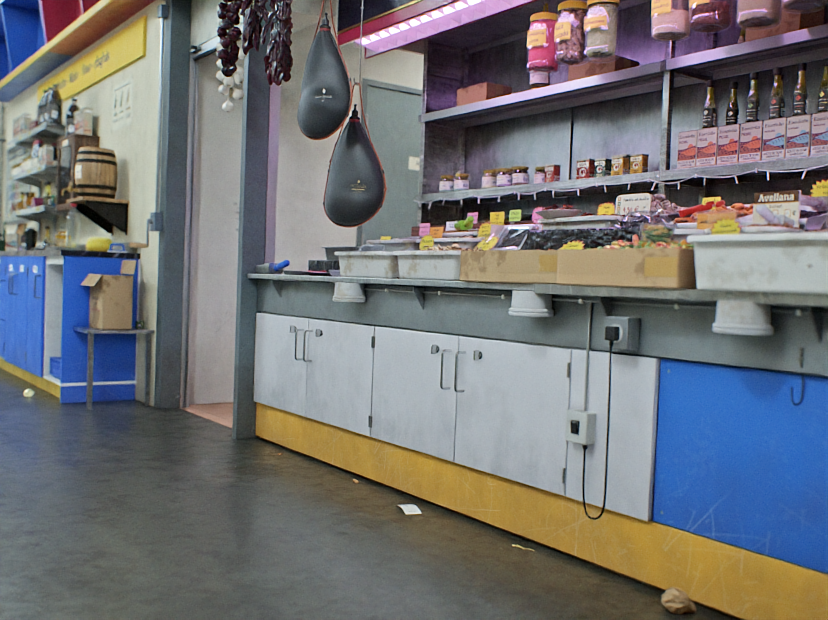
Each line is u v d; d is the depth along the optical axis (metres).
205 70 5.204
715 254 2.007
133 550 2.475
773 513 2.027
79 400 5.181
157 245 5.105
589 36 3.373
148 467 3.531
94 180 5.459
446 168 4.839
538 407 2.636
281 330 4.000
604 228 2.798
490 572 2.405
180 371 5.108
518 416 2.707
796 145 2.979
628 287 2.256
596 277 2.333
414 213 6.149
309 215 5.662
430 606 2.135
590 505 2.486
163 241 5.025
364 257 3.365
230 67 3.409
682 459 2.234
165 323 5.040
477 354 2.847
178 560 2.404
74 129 6.192
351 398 3.502
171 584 2.217
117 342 5.294
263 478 3.417
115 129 5.774
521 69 4.510
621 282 2.260
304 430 3.851
